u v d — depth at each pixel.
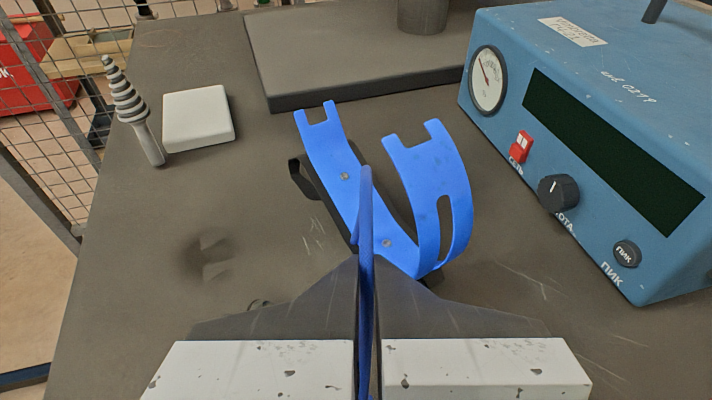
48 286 1.247
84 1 2.050
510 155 0.344
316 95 0.421
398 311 0.090
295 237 0.297
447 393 0.067
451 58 0.467
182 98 0.415
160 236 0.298
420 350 0.074
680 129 0.212
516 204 0.322
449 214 0.312
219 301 0.257
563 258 0.282
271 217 0.312
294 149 0.377
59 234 1.186
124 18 2.161
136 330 0.243
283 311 0.091
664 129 0.212
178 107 0.401
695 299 0.257
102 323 0.246
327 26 0.542
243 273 0.273
